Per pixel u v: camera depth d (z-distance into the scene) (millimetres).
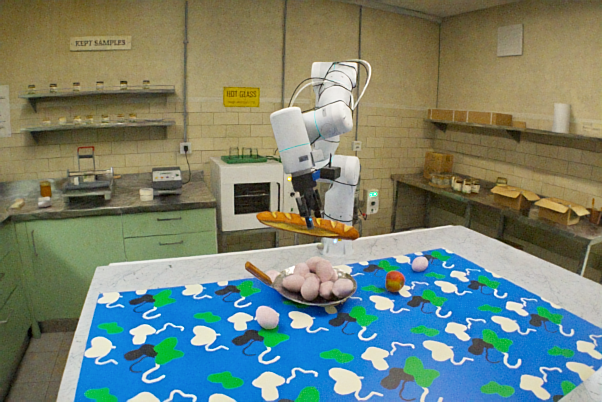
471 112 2858
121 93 2374
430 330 1012
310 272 1325
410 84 3411
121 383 742
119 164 2588
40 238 1897
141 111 2567
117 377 759
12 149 2241
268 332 1001
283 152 1090
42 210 1897
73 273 2018
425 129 3590
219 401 725
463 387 765
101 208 2000
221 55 2702
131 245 2130
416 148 3596
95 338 895
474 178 2872
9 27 2038
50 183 2394
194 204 2215
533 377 769
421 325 1040
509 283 1294
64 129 2371
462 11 3032
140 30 2428
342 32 3030
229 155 2715
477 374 806
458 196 2707
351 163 1480
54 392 1567
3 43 2047
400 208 3684
